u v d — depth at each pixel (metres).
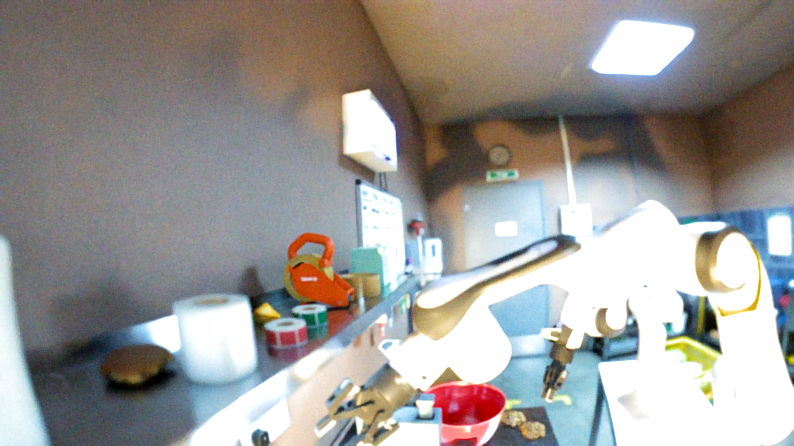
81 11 0.204
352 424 0.886
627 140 3.075
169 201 0.398
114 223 0.298
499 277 0.374
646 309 0.910
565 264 0.357
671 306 0.801
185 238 0.427
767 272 1.770
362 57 1.425
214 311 0.257
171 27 0.371
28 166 0.173
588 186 3.175
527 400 2.278
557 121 3.285
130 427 0.140
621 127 3.096
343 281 0.649
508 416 0.901
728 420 0.285
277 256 0.689
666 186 2.930
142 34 0.317
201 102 0.464
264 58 0.651
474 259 3.434
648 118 3.008
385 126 1.362
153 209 0.367
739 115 2.065
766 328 0.241
